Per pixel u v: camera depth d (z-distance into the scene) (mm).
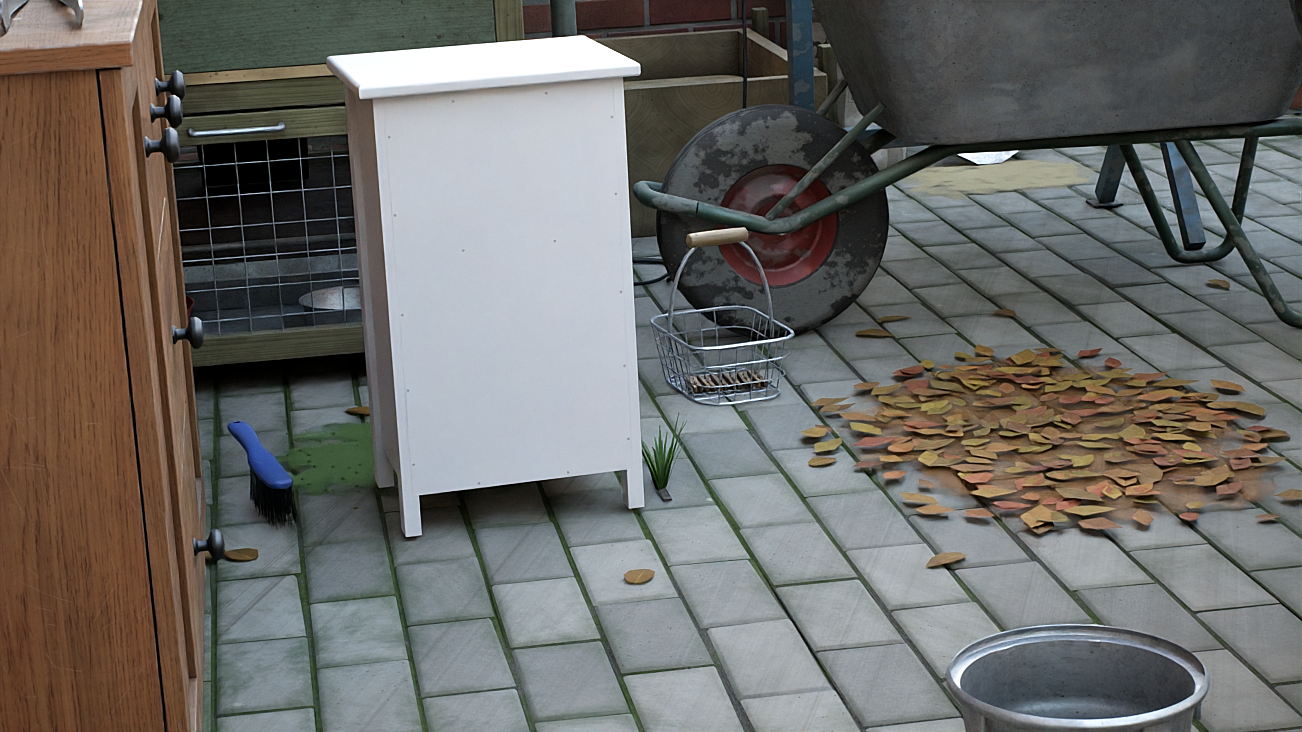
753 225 4085
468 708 2726
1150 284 4462
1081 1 3861
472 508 3397
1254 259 4072
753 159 4096
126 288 2108
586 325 3267
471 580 3115
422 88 3119
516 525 3318
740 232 3855
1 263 2085
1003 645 2315
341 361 4196
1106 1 3868
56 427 2126
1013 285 4487
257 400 3980
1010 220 5021
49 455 2131
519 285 3231
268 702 2765
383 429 3444
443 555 3218
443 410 3246
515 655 2873
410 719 2698
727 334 4248
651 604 3003
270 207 5435
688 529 3266
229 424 3564
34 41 2068
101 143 2074
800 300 4169
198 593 2721
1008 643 2318
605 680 2785
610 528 3285
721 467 3519
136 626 2181
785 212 4159
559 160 3205
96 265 2098
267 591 3117
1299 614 2883
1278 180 5291
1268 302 4277
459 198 3184
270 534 3330
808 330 4204
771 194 4135
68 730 2195
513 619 2978
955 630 2873
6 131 2059
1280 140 5723
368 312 3422
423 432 3246
